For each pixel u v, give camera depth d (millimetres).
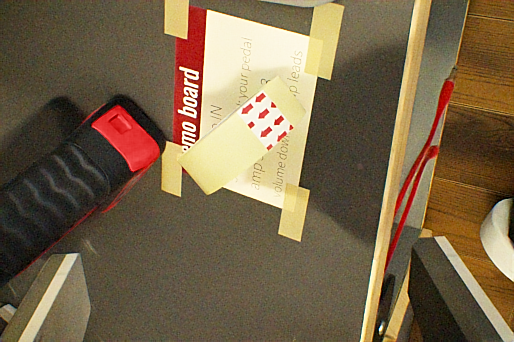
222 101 281
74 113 327
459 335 128
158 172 321
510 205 1040
